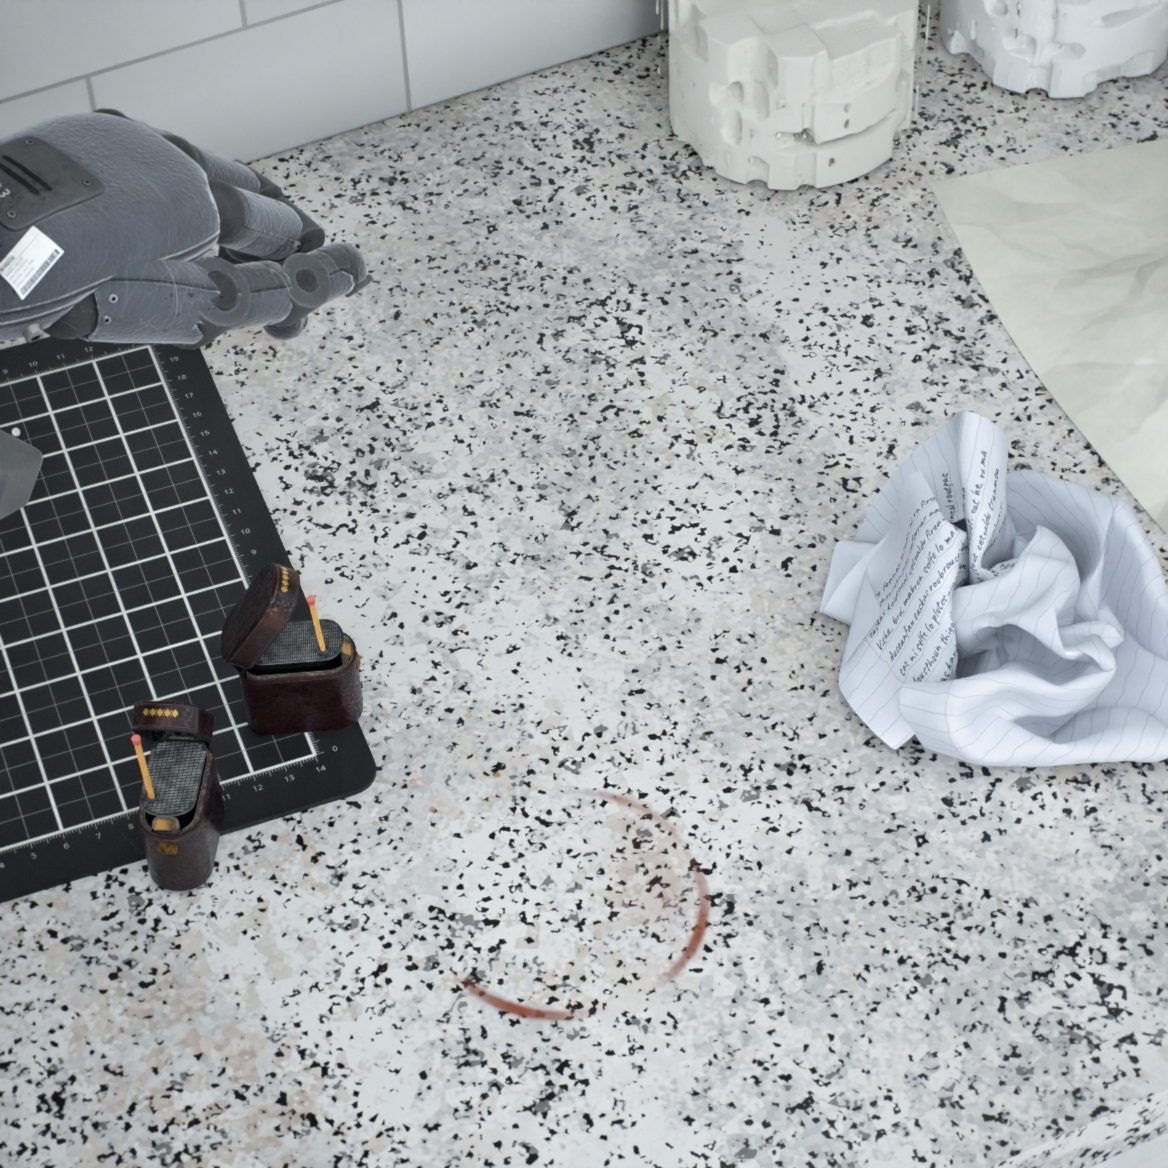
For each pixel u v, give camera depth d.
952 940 1.104
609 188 1.401
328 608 1.226
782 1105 1.058
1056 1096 1.057
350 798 1.158
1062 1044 1.071
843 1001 1.087
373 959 1.106
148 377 1.318
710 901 1.119
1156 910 1.110
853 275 1.354
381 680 1.198
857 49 1.348
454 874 1.131
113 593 1.230
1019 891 1.118
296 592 1.126
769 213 1.385
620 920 1.114
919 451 1.192
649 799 1.153
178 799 1.102
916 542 1.154
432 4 1.404
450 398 1.308
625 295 1.350
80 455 1.286
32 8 1.309
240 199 0.918
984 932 1.106
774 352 1.321
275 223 0.936
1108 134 1.416
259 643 1.134
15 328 0.865
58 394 1.312
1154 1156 1.178
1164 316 1.289
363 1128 1.057
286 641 1.153
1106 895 1.115
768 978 1.095
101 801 1.156
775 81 1.349
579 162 1.415
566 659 1.203
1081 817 1.141
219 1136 1.056
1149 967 1.093
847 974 1.095
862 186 1.396
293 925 1.117
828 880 1.124
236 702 1.188
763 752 1.167
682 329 1.333
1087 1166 1.072
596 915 1.116
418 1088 1.067
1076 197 1.385
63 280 0.867
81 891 1.131
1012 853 1.130
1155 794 1.147
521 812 1.150
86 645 1.211
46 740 1.178
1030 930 1.106
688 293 1.350
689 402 1.302
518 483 1.271
